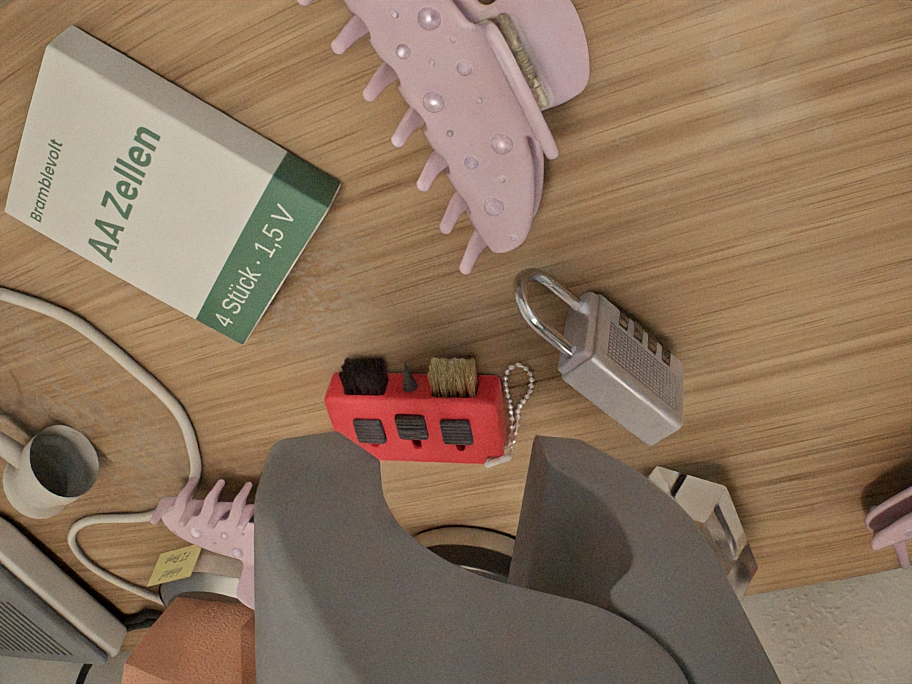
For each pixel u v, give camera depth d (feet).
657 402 0.840
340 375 0.983
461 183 0.739
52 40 0.713
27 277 0.992
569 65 0.700
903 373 0.939
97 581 1.568
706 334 0.932
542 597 0.426
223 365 1.060
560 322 0.944
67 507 1.377
